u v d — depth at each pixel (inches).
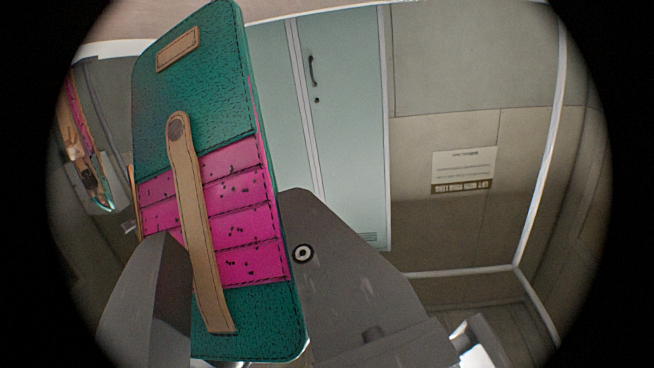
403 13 44.97
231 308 4.56
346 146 39.98
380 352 2.24
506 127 53.44
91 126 60.65
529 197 61.23
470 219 65.71
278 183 44.17
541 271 70.99
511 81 48.75
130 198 71.26
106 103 57.30
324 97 36.65
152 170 5.31
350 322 2.72
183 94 5.16
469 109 52.43
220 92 4.78
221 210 4.59
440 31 45.84
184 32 5.36
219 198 4.63
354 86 35.61
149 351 2.71
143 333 2.88
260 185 4.36
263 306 4.33
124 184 68.95
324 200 45.15
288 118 38.52
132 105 5.83
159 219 5.18
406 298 2.81
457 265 73.89
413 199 64.06
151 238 4.11
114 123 59.85
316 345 2.59
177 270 4.11
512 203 62.46
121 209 68.29
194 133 4.94
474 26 44.70
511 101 50.68
